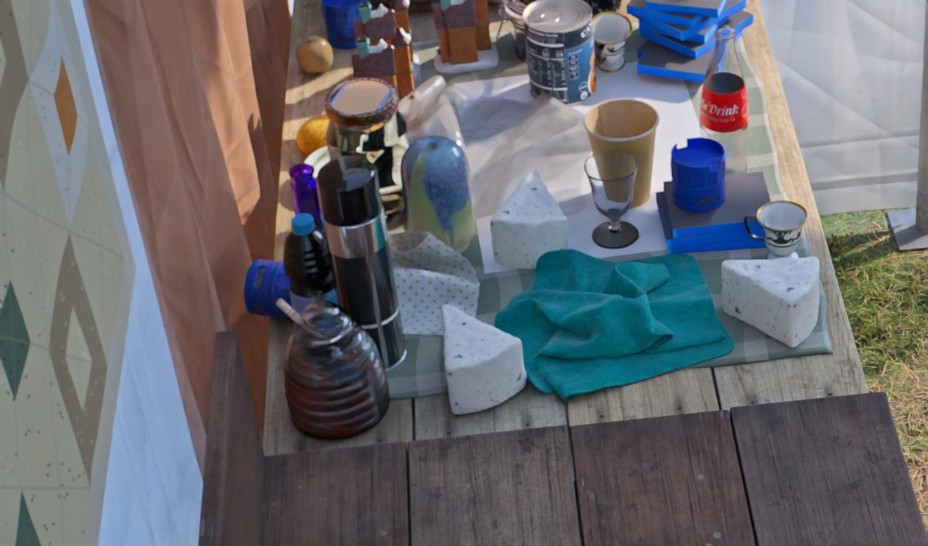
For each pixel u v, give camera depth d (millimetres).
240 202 2417
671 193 2375
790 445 2013
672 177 2337
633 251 2356
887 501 1958
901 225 3670
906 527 1933
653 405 2158
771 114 2582
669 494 1957
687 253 2356
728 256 2354
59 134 1446
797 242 2317
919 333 3439
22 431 1275
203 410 2071
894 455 2007
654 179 2465
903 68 3470
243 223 2435
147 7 1935
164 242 1910
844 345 2242
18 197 1320
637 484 1966
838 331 2260
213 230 2195
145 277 2187
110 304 1581
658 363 2203
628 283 2235
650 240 2372
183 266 1958
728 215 2346
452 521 1921
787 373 2204
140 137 1818
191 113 2069
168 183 1892
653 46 2644
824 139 3536
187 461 2346
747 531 1923
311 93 2598
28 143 1369
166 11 1972
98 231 1557
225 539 1691
